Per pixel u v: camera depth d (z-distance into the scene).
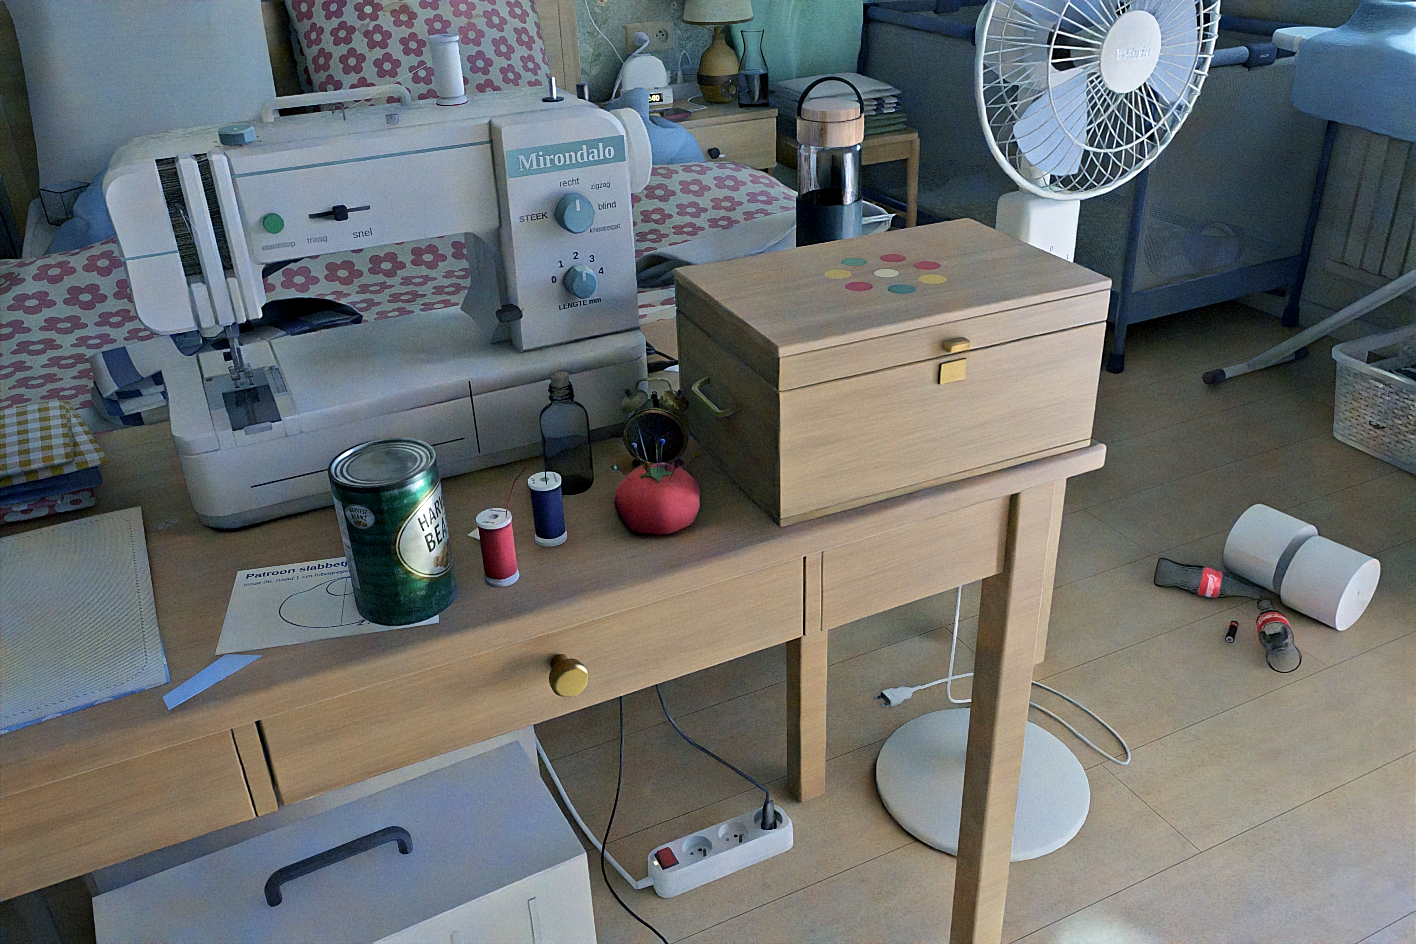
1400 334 2.600
